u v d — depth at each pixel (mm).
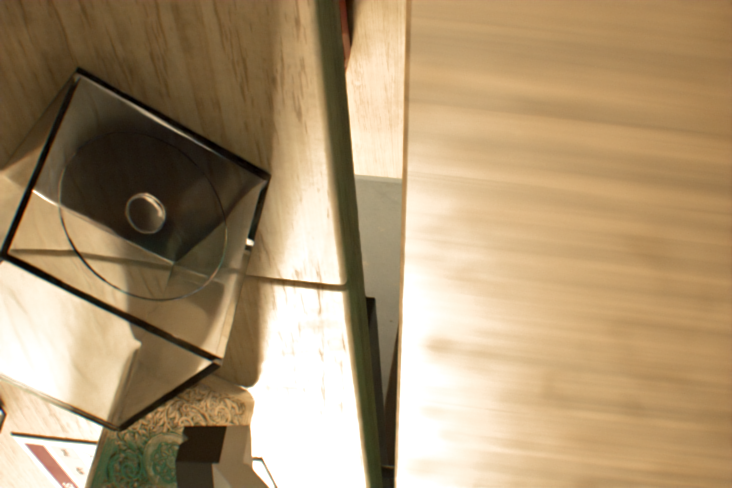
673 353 380
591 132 300
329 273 438
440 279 366
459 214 337
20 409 591
